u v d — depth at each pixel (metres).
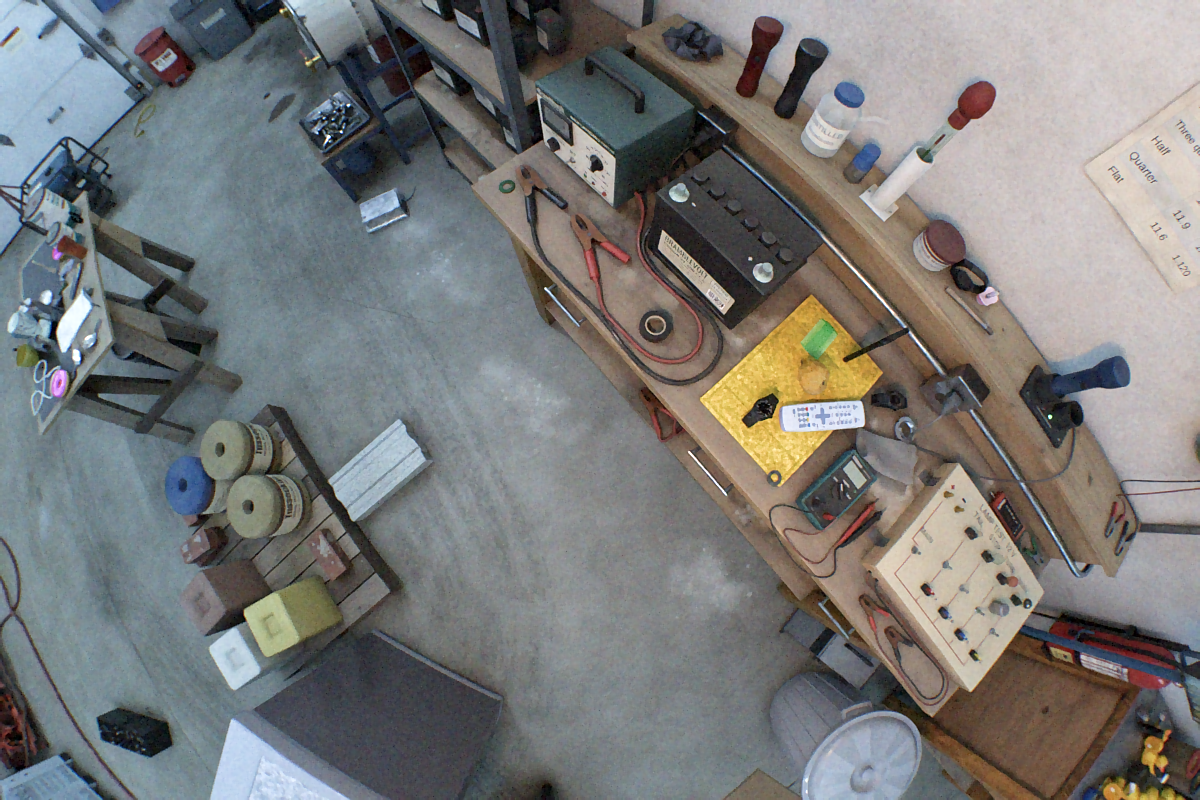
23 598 1.442
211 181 2.015
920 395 0.819
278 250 1.893
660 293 0.864
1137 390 0.502
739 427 0.802
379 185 1.961
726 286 0.736
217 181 2.012
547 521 1.631
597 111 0.723
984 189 0.587
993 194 0.578
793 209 0.811
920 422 0.807
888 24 0.523
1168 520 0.519
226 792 0.680
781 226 0.682
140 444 1.676
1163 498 0.518
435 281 1.841
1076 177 0.433
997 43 0.408
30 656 1.360
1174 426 0.454
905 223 0.701
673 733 1.443
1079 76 0.343
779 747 1.416
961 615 0.670
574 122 0.747
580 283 0.868
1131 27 0.248
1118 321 0.486
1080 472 0.597
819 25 0.623
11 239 2.004
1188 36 0.196
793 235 0.678
